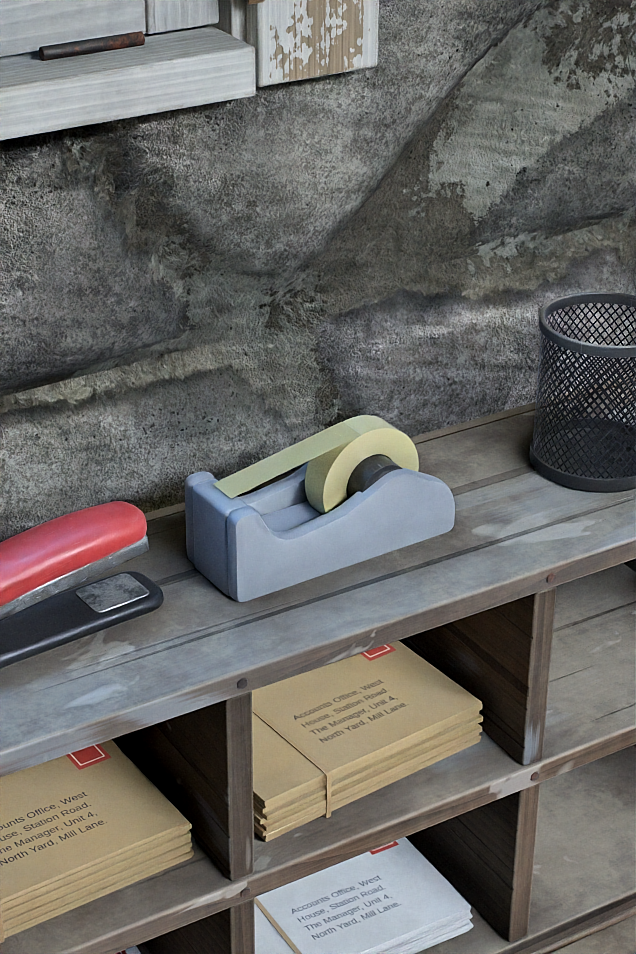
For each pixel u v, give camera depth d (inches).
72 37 39.41
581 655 48.44
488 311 49.39
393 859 48.70
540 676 43.22
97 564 38.88
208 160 42.35
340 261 47.01
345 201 45.22
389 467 41.22
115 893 40.40
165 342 44.90
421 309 48.32
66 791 41.74
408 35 43.77
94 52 39.54
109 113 38.98
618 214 51.20
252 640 39.01
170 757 41.93
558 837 50.67
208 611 39.96
